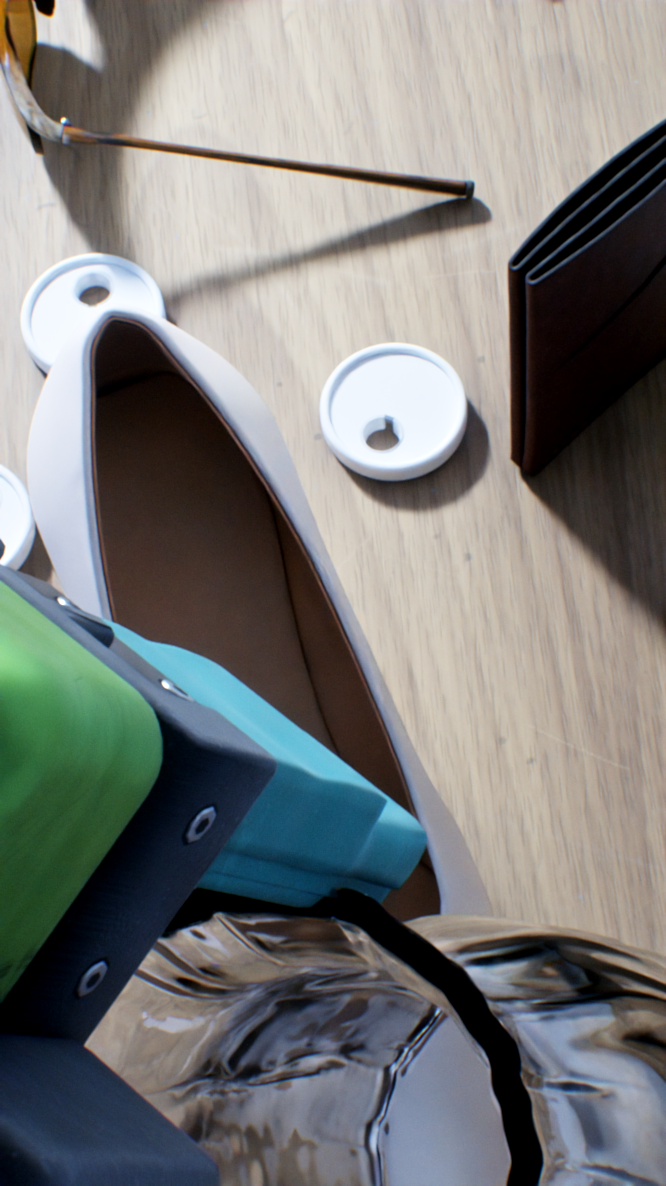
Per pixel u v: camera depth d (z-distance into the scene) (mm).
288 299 802
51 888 247
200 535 682
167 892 269
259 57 838
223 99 833
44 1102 244
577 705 743
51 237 815
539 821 730
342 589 663
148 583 681
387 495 773
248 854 304
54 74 840
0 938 245
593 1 840
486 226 808
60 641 249
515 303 697
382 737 689
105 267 802
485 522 768
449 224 809
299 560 682
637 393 782
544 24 838
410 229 809
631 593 756
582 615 754
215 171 822
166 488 682
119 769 244
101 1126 248
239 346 796
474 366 789
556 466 774
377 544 767
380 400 778
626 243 697
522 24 838
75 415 634
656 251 716
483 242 806
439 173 817
